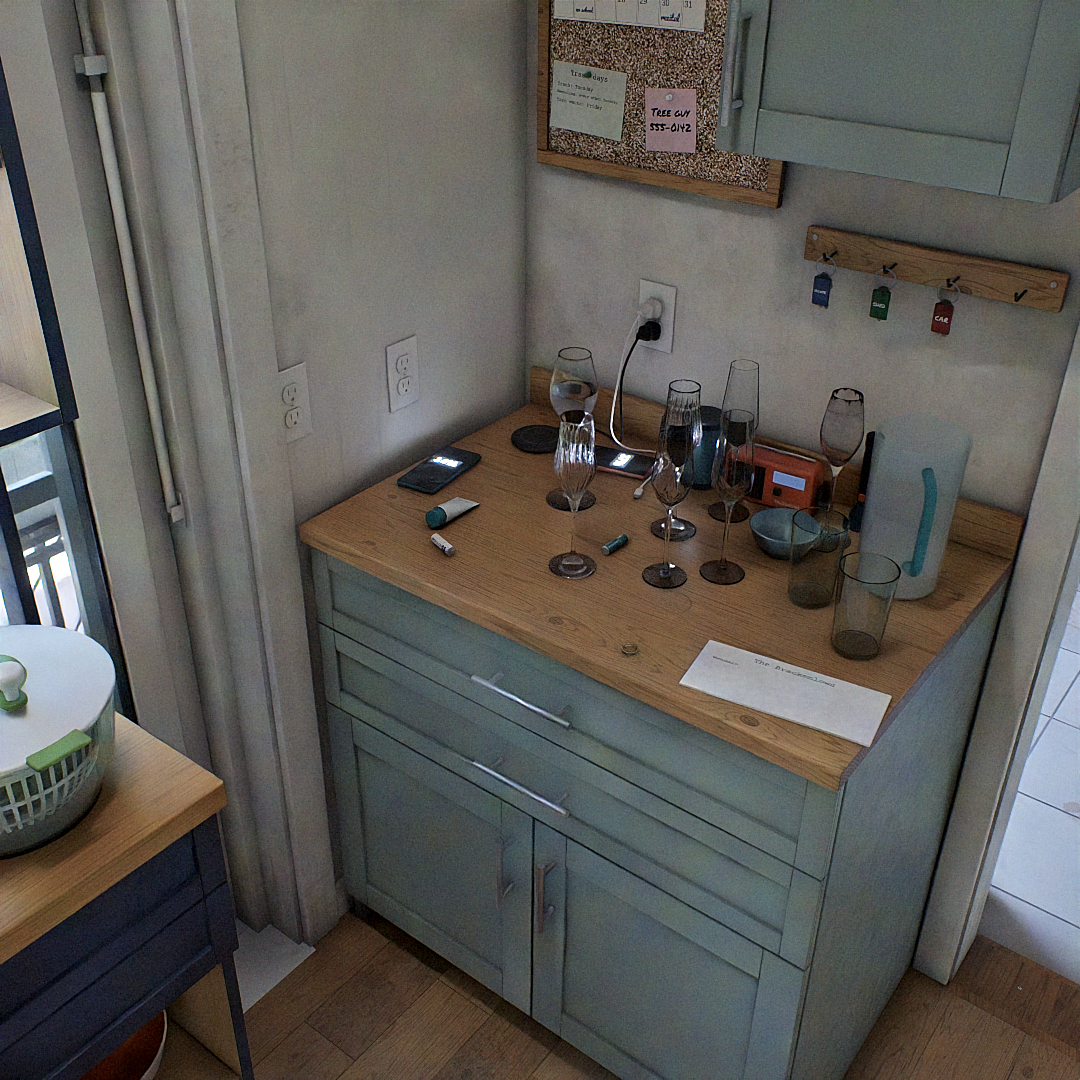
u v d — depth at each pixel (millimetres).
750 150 1457
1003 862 2431
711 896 1585
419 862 2032
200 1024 1610
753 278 1833
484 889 1939
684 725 1481
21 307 1114
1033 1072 2024
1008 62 1247
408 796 1967
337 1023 2087
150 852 1260
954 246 1623
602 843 1683
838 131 1380
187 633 1924
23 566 1388
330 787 2142
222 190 1506
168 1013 1672
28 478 1668
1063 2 1189
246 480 1712
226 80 1459
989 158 1290
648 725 1533
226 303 1570
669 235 1894
